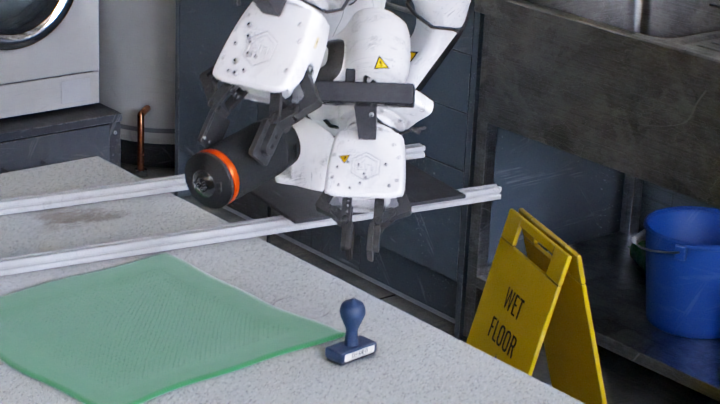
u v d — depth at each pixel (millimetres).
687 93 3616
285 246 4970
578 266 3348
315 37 1821
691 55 3581
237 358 2113
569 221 4531
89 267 2386
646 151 3734
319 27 1825
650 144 3721
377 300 2318
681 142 3652
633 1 4341
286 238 5020
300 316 2243
